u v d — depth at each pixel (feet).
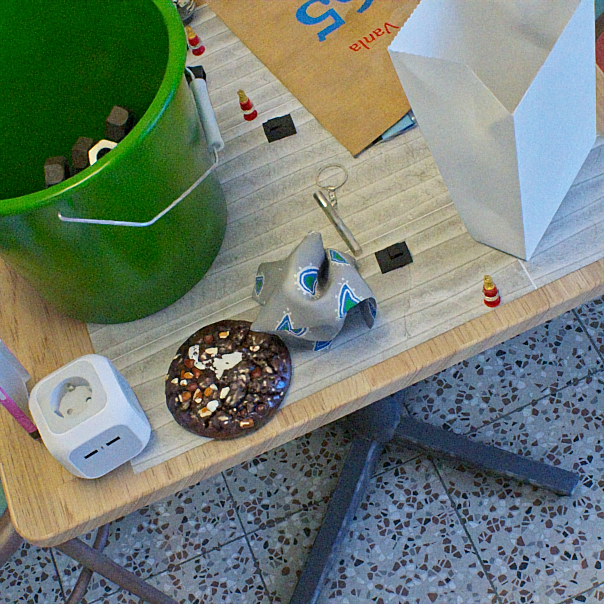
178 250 3.591
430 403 6.086
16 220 3.199
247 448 3.454
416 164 3.815
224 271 3.789
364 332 3.545
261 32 4.291
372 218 3.749
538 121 3.121
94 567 5.028
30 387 3.753
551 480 5.609
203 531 6.036
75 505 3.492
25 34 3.678
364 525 5.835
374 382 3.454
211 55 4.301
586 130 3.548
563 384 5.948
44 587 6.092
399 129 3.875
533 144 3.155
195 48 4.281
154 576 5.975
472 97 3.138
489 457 5.718
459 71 3.080
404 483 5.896
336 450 6.085
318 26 4.236
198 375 3.534
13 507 3.541
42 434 3.360
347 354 3.521
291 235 3.795
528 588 5.459
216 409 3.466
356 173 3.857
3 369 3.583
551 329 6.124
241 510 6.044
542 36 3.341
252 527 5.980
